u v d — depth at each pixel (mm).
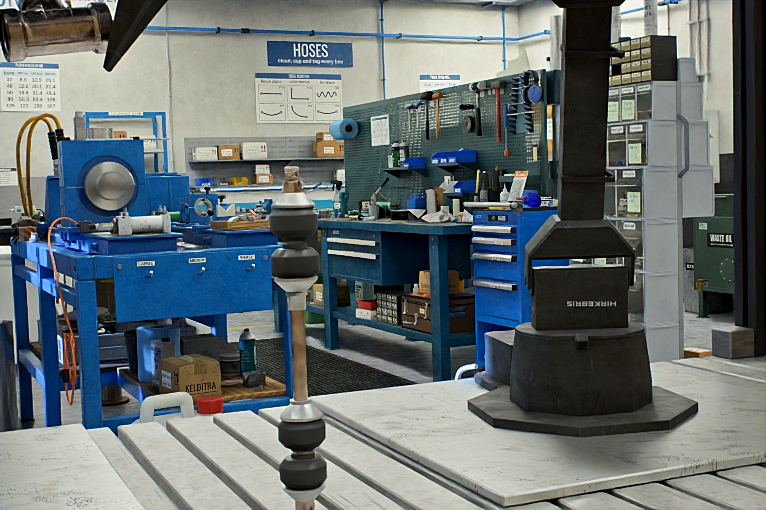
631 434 936
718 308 8606
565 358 976
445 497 800
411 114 7577
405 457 920
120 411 5547
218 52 10090
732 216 7998
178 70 9938
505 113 6402
